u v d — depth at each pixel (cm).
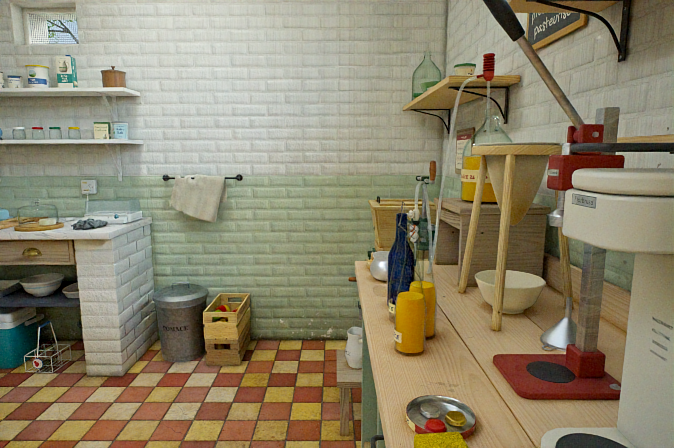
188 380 251.6
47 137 285.5
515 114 170.6
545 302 123.4
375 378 85.5
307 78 279.2
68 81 267.4
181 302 264.9
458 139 244.2
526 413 70.8
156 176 289.3
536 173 107.1
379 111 281.9
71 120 283.8
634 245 45.7
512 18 71.0
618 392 74.7
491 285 111.7
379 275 142.6
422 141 284.8
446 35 274.9
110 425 210.0
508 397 75.4
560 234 114.7
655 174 44.3
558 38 135.7
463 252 136.0
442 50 276.0
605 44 113.9
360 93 280.3
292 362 272.8
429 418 69.3
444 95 203.6
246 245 296.0
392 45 276.0
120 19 274.1
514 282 123.6
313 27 274.3
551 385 77.0
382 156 286.4
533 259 137.1
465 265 129.2
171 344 271.2
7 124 284.3
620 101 108.1
